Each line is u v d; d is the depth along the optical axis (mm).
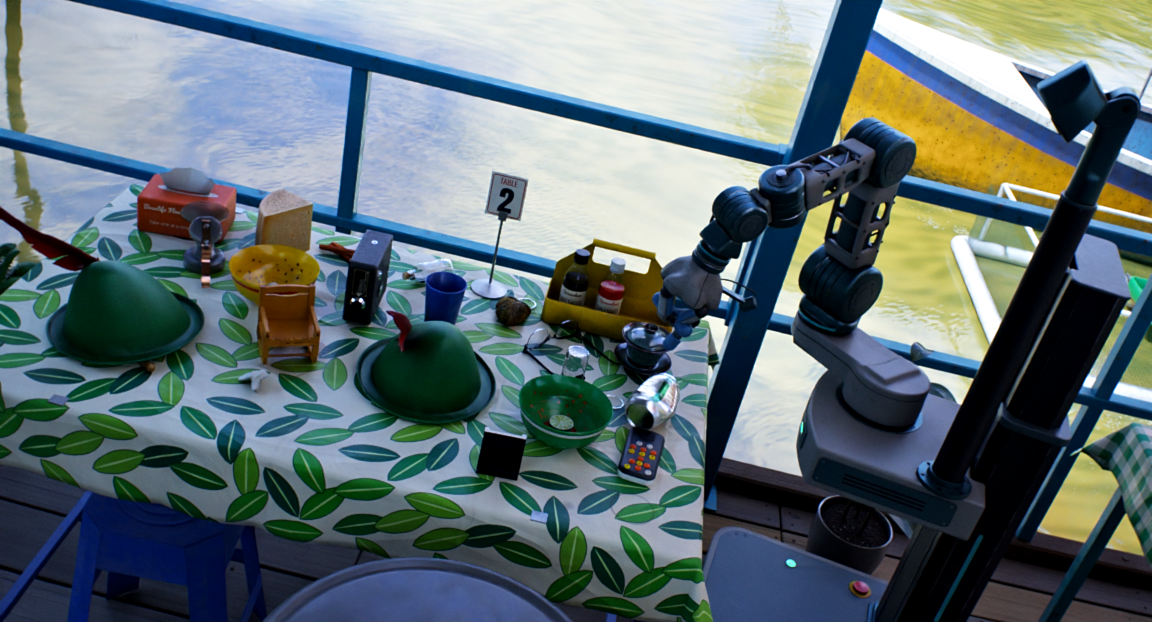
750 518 2863
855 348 1953
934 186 2492
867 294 1944
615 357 2002
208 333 1845
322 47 2497
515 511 1618
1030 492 1806
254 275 1989
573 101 2502
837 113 2326
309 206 2062
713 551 2355
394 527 1635
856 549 2592
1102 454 2264
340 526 1647
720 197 1721
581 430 1803
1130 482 2151
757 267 2525
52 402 1615
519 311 2053
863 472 1796
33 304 1814
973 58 6550
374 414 1748
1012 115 6098
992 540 1859
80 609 1891
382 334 1947
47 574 2249
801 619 2231
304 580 2384
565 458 1748
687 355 2091
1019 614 2749
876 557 2617
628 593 1636
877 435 1870
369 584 1454
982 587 1925
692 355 2095
